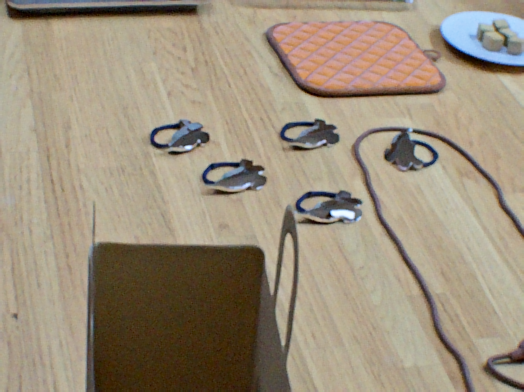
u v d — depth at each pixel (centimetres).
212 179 124.4
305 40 152.1
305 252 114.9
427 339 105.4
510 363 103.5
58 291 106.2
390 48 152.6
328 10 163.8
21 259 109.7
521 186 129.1
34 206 117.1
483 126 139.9
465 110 142.8
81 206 117.9
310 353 102.4
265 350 75.2
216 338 80.9
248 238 116.0
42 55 144.6
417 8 167.6
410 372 101.4
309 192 122.8
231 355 81.9
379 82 144.2
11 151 125.3
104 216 116.9
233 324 80.6
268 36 153.0
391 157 130.7
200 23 156.3
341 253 115.4
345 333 105.1
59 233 113.7
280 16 160.5
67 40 148.6
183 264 77.6
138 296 78.4
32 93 136.3
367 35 155.3
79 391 95.6
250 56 149.4
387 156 131.1
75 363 98.4
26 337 100.5
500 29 158.9
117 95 137.7
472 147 135.4
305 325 105.6
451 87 147.6
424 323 107.3
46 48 146.3
